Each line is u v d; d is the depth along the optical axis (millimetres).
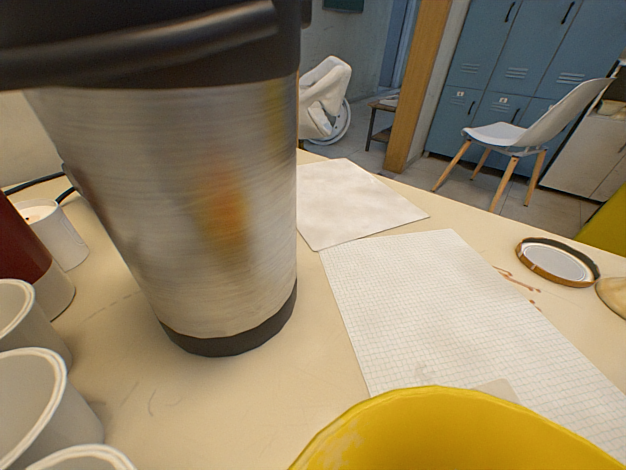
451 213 419
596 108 1914
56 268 253
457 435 160
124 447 180
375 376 220
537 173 1736
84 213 389
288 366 225
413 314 269
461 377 222
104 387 208
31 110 443
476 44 1901
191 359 227
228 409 199
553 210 1864
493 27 1805
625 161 1715
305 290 290
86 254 318
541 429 146
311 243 348
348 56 3681
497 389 168
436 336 251
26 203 290
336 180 493
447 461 164
